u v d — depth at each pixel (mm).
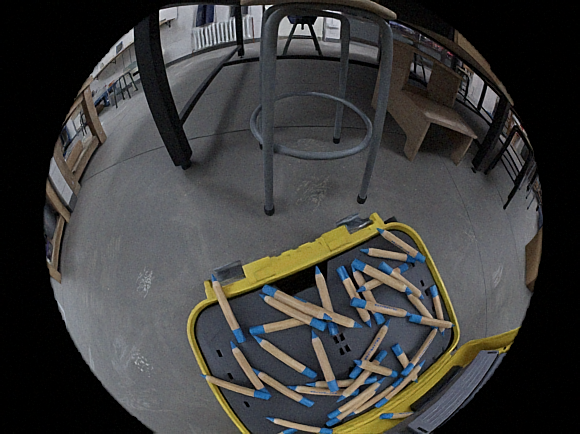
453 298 431
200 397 307
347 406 213
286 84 977
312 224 552
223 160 668
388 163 673
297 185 614
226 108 850
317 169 646
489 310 373
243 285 329
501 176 760
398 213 572
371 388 227
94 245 493
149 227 542
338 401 211
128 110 1116
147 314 409
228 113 824
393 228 396
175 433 173
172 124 472
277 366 272
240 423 197
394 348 268
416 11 170
